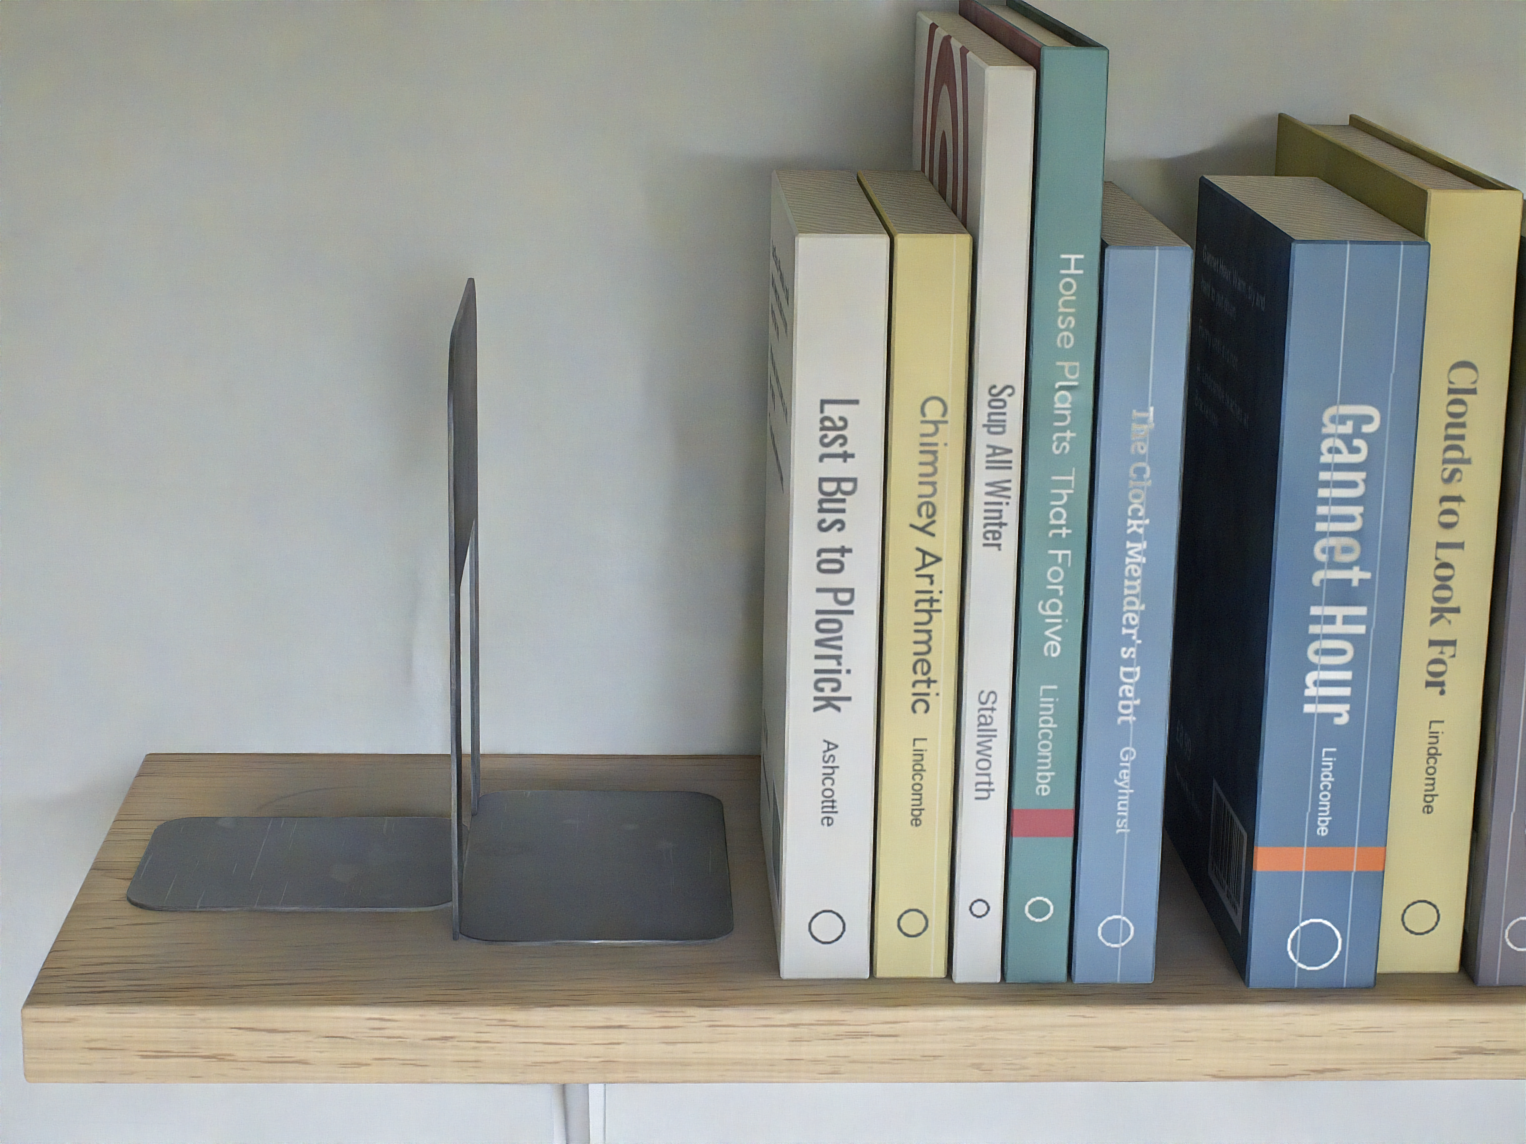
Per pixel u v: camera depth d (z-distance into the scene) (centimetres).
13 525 94.6
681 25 91.6
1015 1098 101.2
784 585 78.3
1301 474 75.5
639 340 94.0
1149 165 93.3
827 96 92.3
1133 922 78.8
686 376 94.4
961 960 78.9
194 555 95.1
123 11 90.7
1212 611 83.8
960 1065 78.0
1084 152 73.6
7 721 96.3
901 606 76.7
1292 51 92.6
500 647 96.4
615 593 96.1
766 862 87.2
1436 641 77.9
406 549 95.4
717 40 91.7
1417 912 79.8
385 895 84.2
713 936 81.6
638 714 97.1
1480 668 78.1
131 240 92.5
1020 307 74.5
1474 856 79.5
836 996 78.1
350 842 88.3
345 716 96.7
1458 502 76.9
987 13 84.0
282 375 93.8
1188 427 87.5
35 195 92.0
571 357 94.1
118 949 80.4
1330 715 77.1
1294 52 92.6
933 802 78.1
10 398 93.6
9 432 93.9
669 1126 100.9
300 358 93.7
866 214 77.6
